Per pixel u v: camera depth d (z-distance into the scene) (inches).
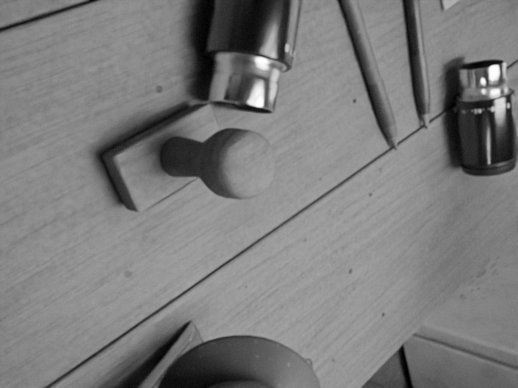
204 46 11.12
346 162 14.20
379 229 15.39
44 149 9.40
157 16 10.40
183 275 11.49
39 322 9.71
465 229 18.25
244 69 10.23
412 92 15.57
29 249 9.44
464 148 16.53
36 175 9.37
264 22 10.04
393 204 15.65
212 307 12.06
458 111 16.27
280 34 10.20
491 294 65.17
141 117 10.45
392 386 70.62
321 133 13.51
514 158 16.62
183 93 10.95
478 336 59.85
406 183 15.92
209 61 11.24
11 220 9.20
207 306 11.97
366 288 15.35
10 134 9.03
